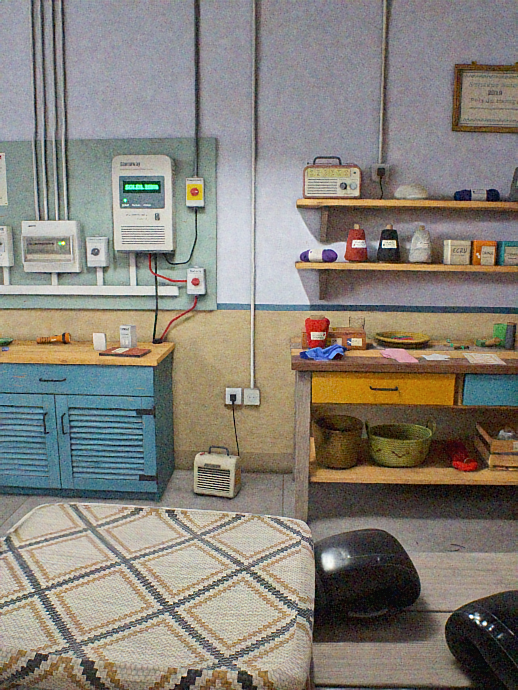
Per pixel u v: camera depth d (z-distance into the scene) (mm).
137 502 2686
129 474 2659
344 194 2572
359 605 800
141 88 2702
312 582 540
